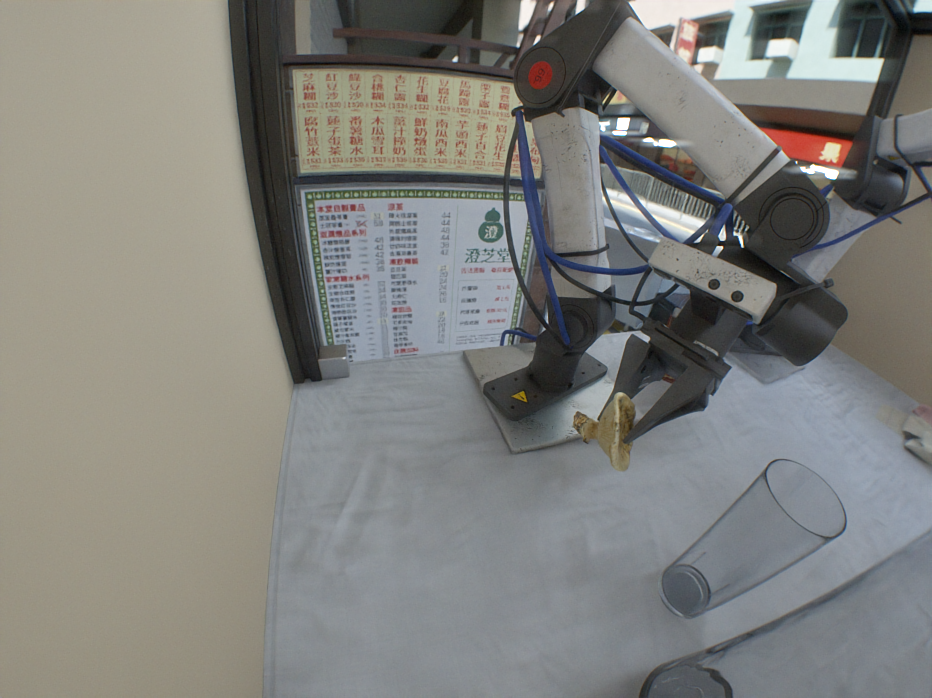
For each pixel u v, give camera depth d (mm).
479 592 240
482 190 849
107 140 99
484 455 362
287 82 596
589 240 326
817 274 431
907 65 372
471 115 732
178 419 154
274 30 220
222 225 229
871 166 293
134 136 117
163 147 142
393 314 995
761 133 189
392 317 1000
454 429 391
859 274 591
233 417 228
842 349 651
